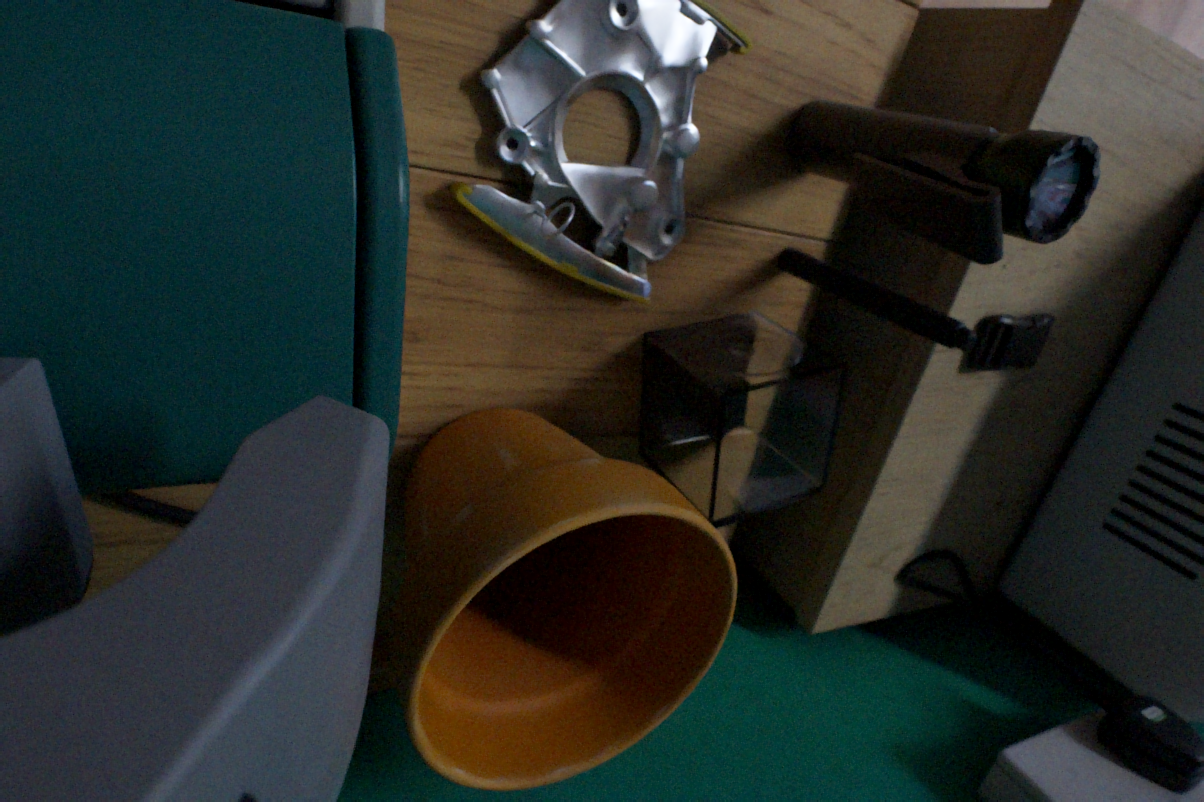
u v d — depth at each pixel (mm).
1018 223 261
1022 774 384
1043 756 398
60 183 145
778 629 505
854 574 469
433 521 280
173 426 174
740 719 418
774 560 517
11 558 135
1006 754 393
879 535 462
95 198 148
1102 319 472
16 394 132
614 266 342
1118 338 494
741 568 567
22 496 135
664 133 326
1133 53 367
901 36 368
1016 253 397
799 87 353
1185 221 466
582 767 301
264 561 103
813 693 453
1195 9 1625
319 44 175
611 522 355
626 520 344
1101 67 361
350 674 132
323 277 176
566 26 281
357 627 129
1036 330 419
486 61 281
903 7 361
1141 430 481
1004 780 393
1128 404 488
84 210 148
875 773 404
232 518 109
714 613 306
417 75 272
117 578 304
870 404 445
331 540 111
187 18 162
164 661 88
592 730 314
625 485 257
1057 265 420
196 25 162
